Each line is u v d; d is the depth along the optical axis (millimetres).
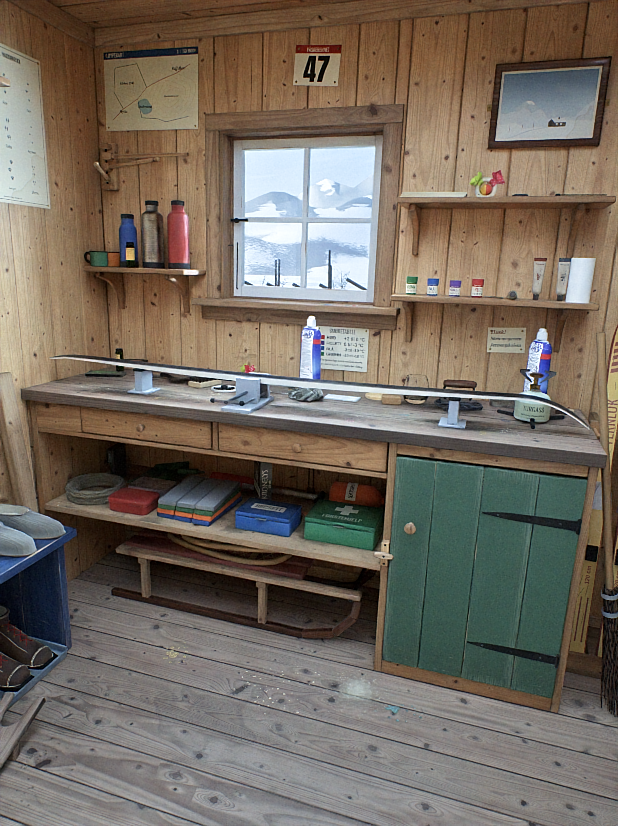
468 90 1980
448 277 2140
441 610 1851
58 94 2200
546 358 1955
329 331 2320
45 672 1928
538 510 1685
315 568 2579
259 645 2117
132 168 2425
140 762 1611
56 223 2261
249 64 2182
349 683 1939
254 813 1472
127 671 1964
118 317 2610
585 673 2005
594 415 2041
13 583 2055
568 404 2113
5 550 1779
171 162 2367
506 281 2082
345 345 2313
